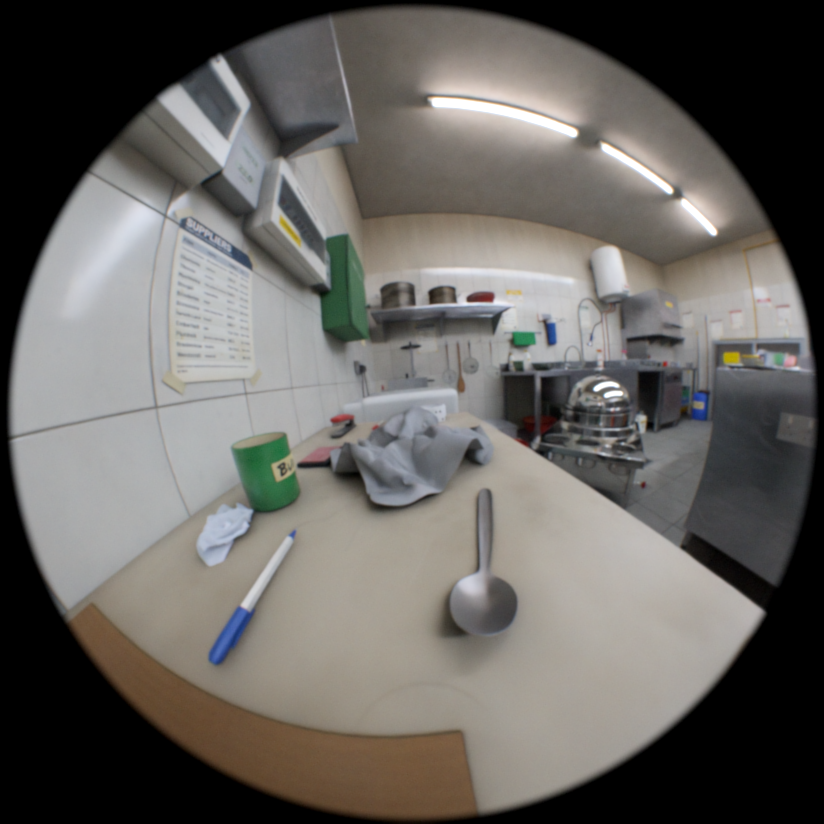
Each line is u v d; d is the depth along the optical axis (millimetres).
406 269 1984
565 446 922
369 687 53
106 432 89
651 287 1986
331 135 322
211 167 114
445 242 1932
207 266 221
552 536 143
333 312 791
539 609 85
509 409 2269
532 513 180
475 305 1697
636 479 1072
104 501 74
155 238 111
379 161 1072
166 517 149
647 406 1831
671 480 881
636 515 771
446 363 2167
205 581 99
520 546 142
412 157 1058
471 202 1651
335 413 909
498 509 198
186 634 51
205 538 129
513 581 112
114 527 77
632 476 757
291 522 200
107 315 80
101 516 66
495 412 2270
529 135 711
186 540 138
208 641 54
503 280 2016
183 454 199
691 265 1299
